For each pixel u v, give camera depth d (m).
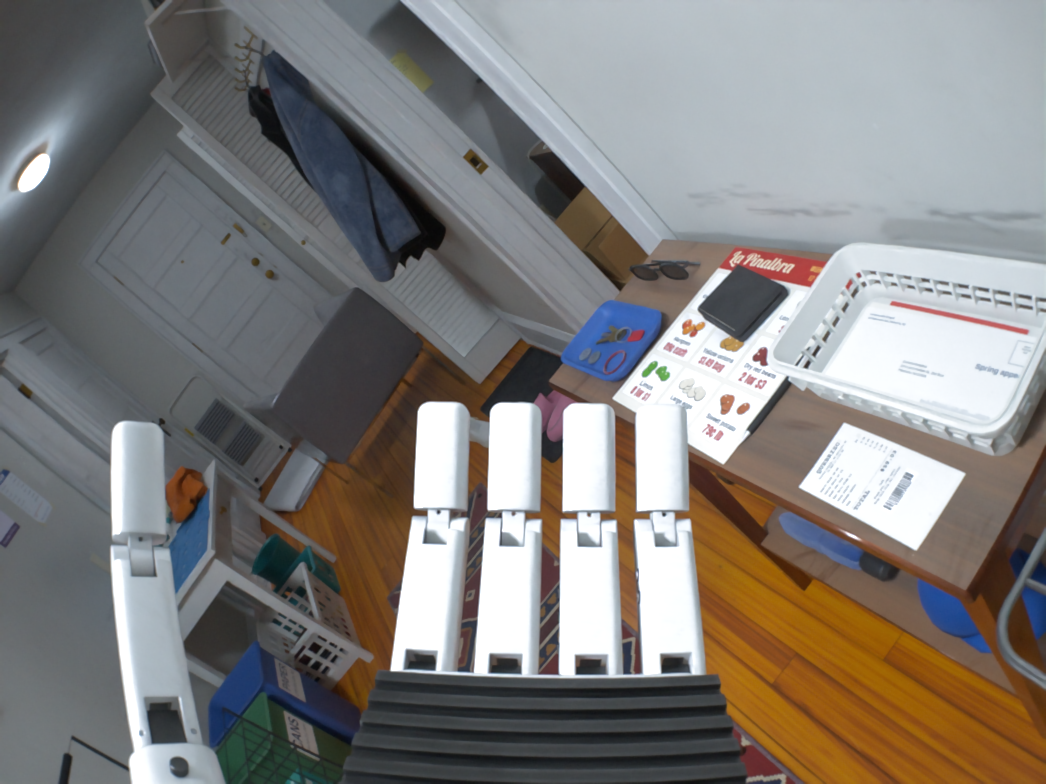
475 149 1.984
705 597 1.663
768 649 1.435
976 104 0.495
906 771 1.023
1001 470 0.503
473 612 2.287
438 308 3.212
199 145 3.820
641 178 1.127
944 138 0.563
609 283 2.244
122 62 3.004
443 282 3.186
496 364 3.375
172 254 4.596
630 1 0.729
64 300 4.321
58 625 1.915
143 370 4.674
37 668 1.644
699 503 1.887
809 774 1.164
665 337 1.006
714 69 0.741
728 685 1.447
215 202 4.627
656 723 0.126
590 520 0.189
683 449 0.191
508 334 3.351
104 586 2.372
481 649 0.162
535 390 2.957
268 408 3.023
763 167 0.848
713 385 0.863
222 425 4.930
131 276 4.502
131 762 0.108
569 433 0.193
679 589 0.172
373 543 3.157
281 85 1.874
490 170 2.010
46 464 2.737
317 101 2.137
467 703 0.133
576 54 0.916
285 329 5.049
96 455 3.613
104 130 3.648
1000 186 0.551
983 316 0.602
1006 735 0.921
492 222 2.047
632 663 1.681
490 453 0.194
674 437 0.191
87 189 4.226
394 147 1.938
